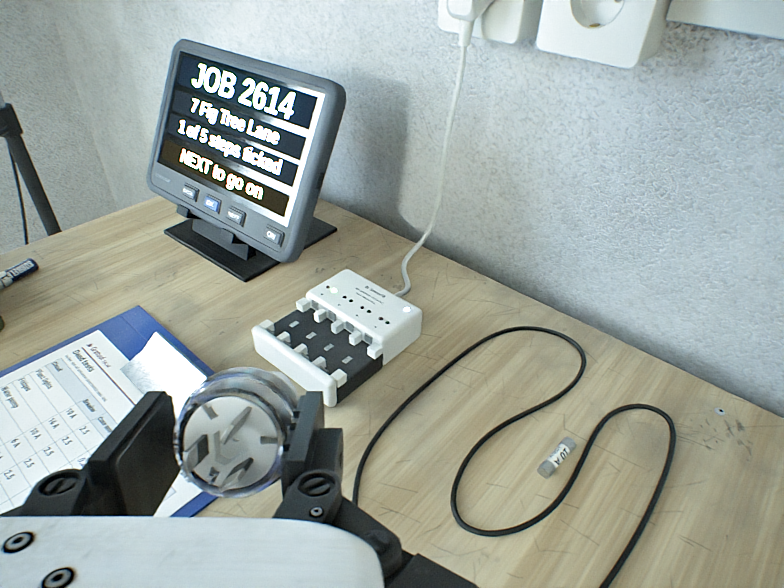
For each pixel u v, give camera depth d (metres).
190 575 0.086
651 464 0.382
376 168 0.671
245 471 0.156
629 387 0.441
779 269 0.419
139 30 0.897
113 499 0.139
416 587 0.110
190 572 0.087
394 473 0.371
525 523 0.340
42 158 1.205
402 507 0.351
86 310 0.500
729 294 0.454
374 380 0.440
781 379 0.458
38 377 0.426
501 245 0.595
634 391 0.438
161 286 0.533
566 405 0.424
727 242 0.435
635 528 0.343
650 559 0.327
